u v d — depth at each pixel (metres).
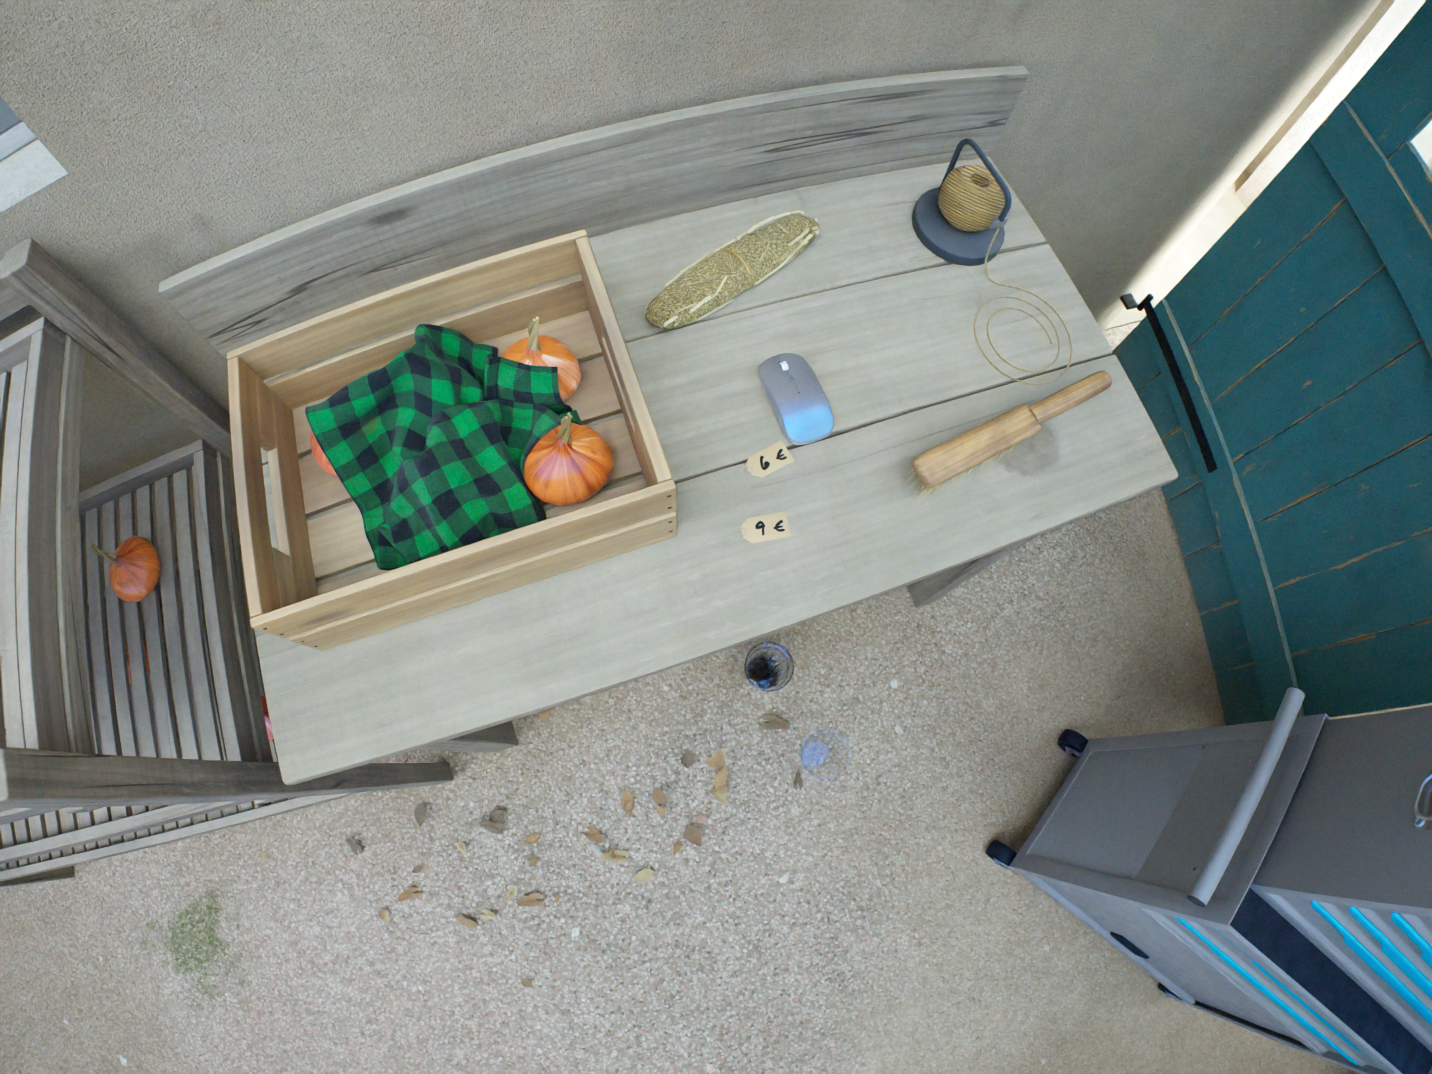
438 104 0.619
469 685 0.687
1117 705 1.499
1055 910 1.363
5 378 0.576
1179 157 1.072
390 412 0.700
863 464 0.765
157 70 0.449
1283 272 1.118
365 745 0.666
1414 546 0.910
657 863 1.392
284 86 0.527
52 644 0.496
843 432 0.787
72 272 0.585
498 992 1.301
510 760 1.447
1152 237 1.351
